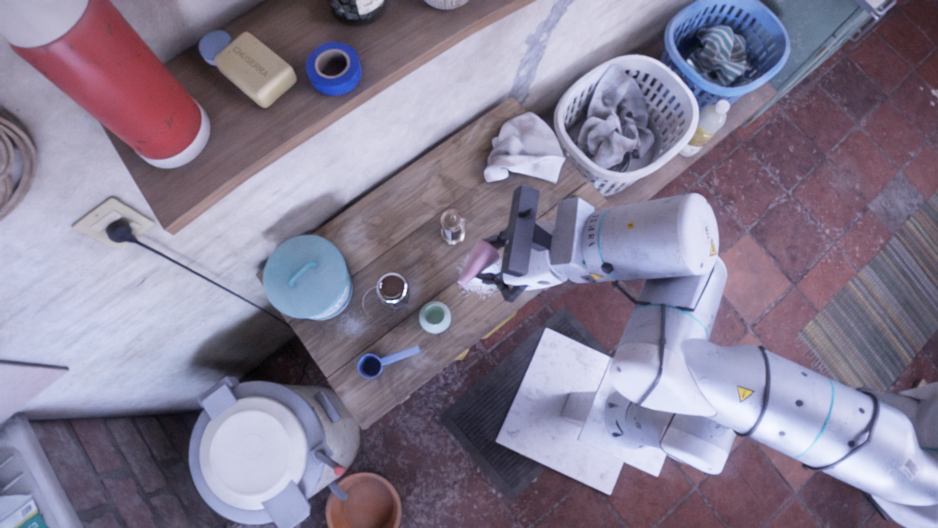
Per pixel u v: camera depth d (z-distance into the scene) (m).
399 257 1.197
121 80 0.410
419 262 1.195
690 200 0.565
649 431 0.983
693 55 1.611
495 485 1.763
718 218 2.051
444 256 1.200
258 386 1.254
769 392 0.525
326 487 1.745
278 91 0.558
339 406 1.582
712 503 1.757
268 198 0.993
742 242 2.025
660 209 0.581
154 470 1.323
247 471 1.174
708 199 2.072
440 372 1.862
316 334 1.145
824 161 2.139
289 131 0.561
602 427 1.228
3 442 0.934
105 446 1.198
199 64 0.582
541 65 1.330
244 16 0.602
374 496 1.738
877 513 1.748
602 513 1.744
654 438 0.968
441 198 1.239
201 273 1.049
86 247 0.743
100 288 0.848
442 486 1.757
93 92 0.401
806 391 0.522
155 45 0.556
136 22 0.516
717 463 0.816
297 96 0.573
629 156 1.504
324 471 1.267
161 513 1.229
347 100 0.573
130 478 1.205
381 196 1.236
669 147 1.500
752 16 1.557
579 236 0.651
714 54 1.569
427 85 1.043
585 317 1.929
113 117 0.440
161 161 0.528
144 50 0.428
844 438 0.499
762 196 2.083
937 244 2.047
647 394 0.574
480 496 1.751
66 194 0.635
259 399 1.228
